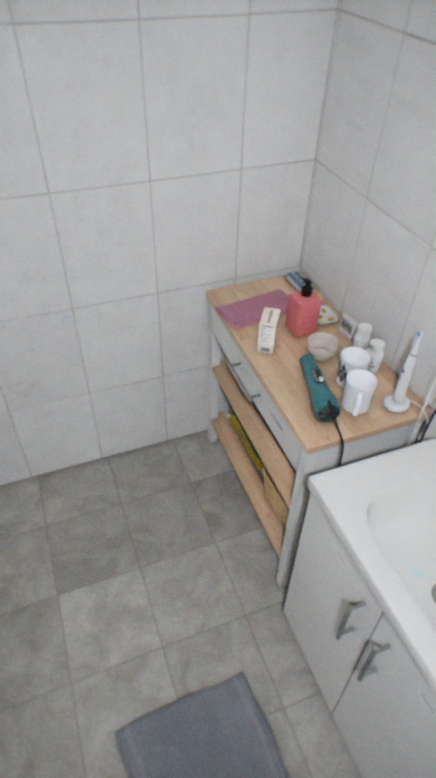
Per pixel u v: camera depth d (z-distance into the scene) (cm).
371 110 147.7
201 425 248.0
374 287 164.2
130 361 207.6
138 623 186.2
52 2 128.6
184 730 163.1
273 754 158.8
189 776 155.2
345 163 164.0
